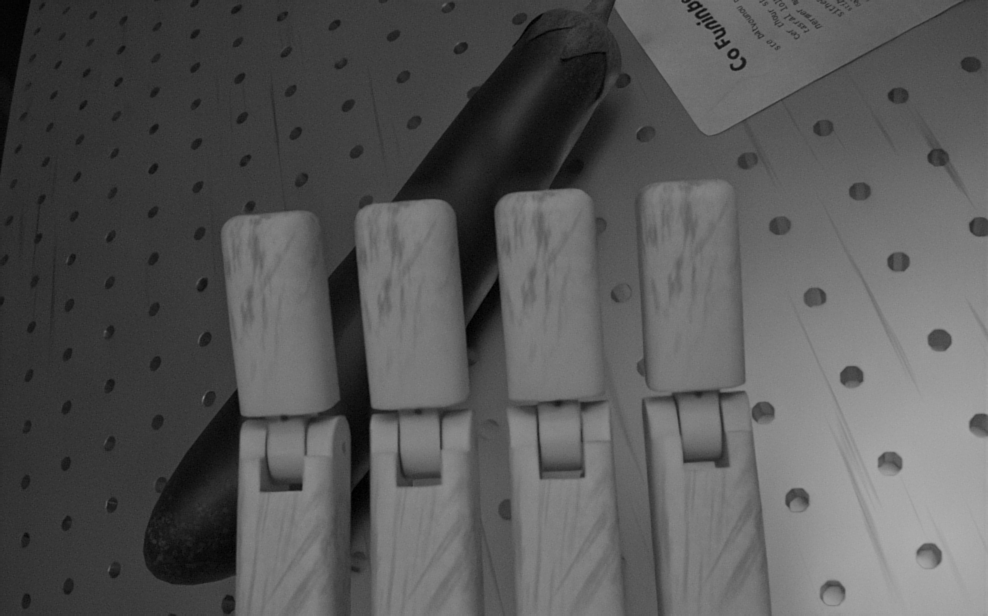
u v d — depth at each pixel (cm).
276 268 11.9
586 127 28.6
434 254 11.8
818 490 21.1
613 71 26.0
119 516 29.8
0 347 36.8
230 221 12.0
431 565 11.5
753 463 11.7
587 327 11.8
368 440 23.9
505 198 11.8
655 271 11.7
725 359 11.7
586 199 11.8
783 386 22.6
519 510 11.7
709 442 12.0
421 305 11.9
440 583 11.4
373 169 31.7
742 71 27.1
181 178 36.1
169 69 40.1
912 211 23.0
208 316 32.0
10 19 133.3
